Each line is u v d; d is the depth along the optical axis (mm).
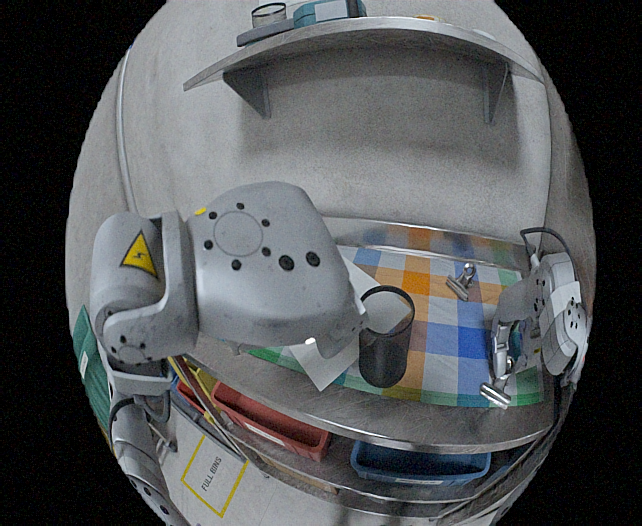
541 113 295
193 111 624
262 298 106
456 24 306
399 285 507
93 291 59
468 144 434
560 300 129
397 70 418
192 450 1053
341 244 643
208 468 986
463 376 333
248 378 384
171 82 587
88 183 664
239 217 121
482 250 508
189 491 834
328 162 576
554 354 126
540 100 277
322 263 128
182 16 431
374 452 597
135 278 75
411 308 327
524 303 211
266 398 357
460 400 305
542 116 297
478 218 499
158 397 113
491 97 339
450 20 307
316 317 119
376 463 571
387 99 458
